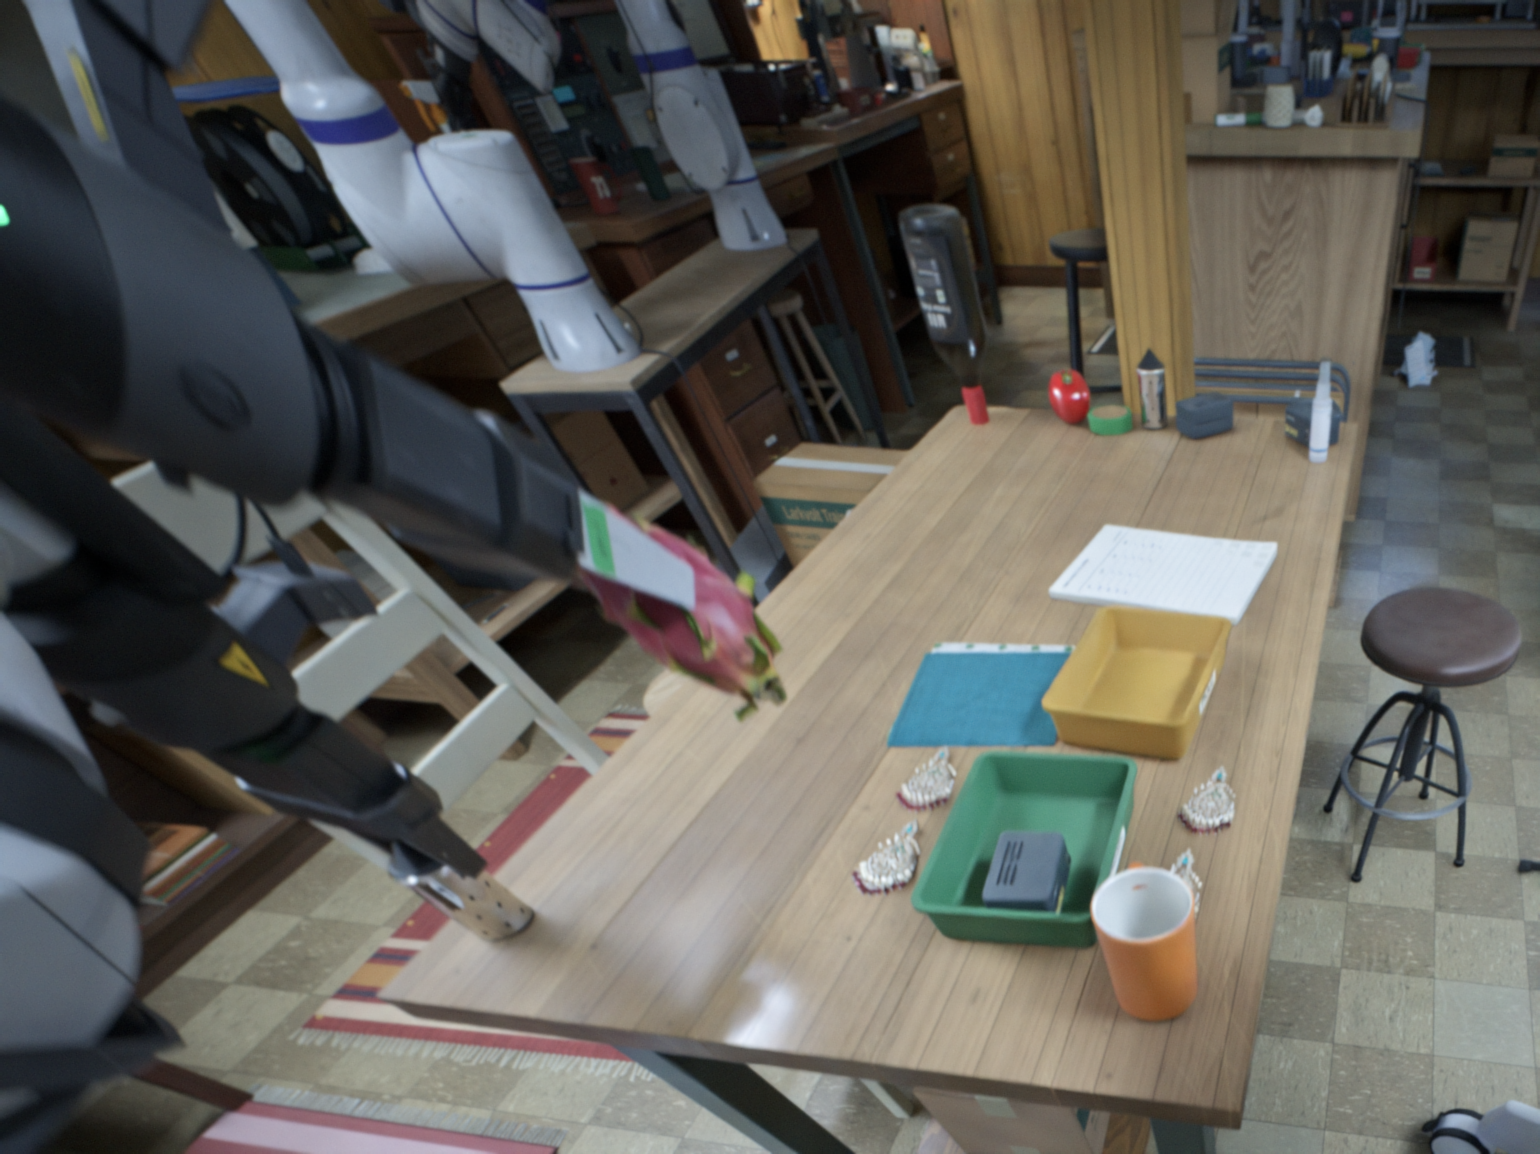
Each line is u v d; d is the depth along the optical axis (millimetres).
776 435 2557
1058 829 649
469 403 2148
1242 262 1942
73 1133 1358
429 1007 563
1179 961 486
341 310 1503
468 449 292
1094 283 4311
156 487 656
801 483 1727
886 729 739
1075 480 1059
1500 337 3761
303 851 1737
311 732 440
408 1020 1483
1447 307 4053
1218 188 1836
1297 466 1076
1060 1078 515
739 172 1912
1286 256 1920
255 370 241
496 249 1338
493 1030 1467
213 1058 1445
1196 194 1850
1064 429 1164
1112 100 936
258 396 243
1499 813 1790
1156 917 528
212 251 231
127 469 1572
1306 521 979
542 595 1979
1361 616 2296
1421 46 2429
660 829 662
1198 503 1013
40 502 329
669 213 2064
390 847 537
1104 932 459
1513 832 1753
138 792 1624
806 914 603
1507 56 3099
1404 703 2042
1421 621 1309
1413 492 2777
